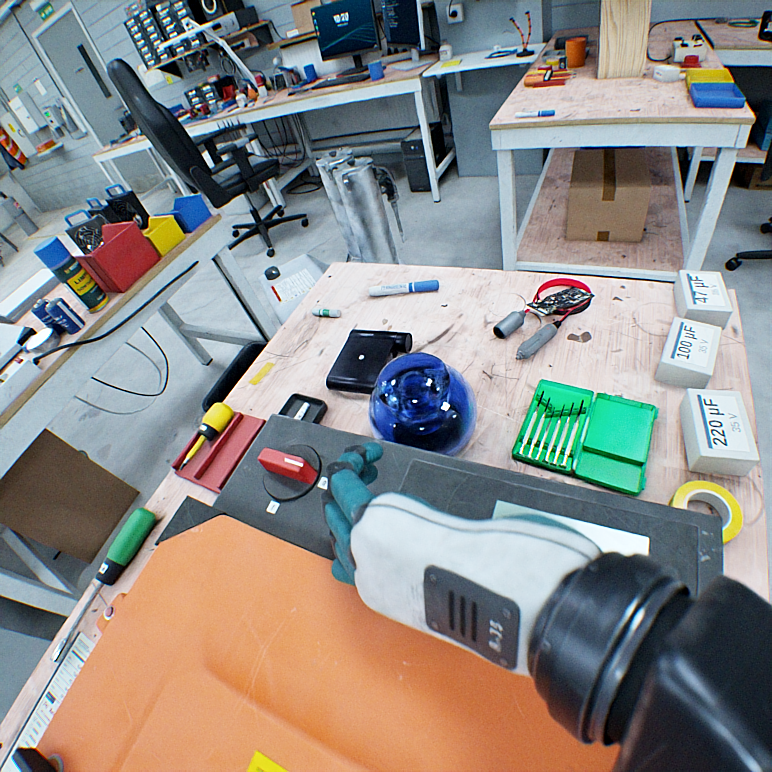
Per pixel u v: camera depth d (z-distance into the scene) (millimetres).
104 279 982
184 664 217
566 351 529
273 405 591
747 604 107
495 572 140
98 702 224
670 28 1768
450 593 148
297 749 178
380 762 171
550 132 1178
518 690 190
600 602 112
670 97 1103
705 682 82
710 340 444
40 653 951
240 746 183
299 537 301
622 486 396
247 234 2749
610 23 1200
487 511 280
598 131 1120
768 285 1512
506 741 177
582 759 164
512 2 1874
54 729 216
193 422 1772
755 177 1915
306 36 2534
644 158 1549
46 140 4755
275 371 640
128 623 257
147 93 1851
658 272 1430
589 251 1598
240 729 188
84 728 214
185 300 2556
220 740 186
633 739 91
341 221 1692
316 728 186
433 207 2572
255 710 193
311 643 227
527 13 1648
